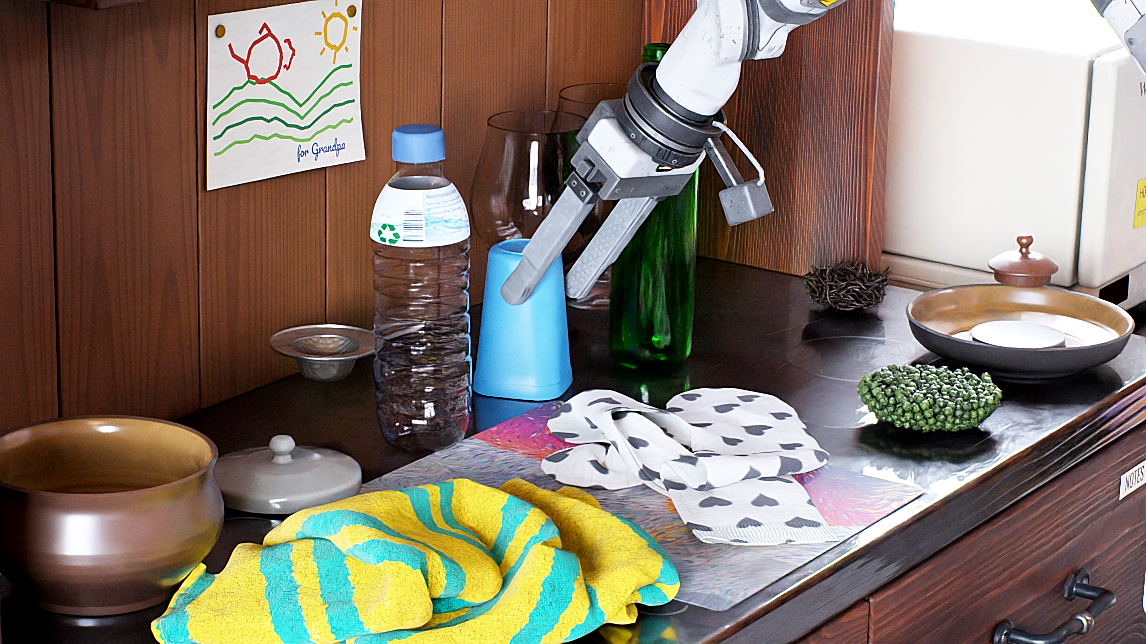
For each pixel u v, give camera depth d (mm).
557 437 1927
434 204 1848
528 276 1965
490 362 2008
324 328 1989
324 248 2050
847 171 2269
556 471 1859
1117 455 2073
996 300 2196
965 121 2401
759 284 2292
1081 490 2029
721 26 1857
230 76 1930
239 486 1793
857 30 2236
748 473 1834
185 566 1629
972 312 2188
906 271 2465
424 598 1557
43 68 1784
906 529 1801
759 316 2210
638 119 1907
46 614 1630
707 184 2344
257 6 1941
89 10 1808
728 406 1986
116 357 1888
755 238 2330
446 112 2141
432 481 1846
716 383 2053
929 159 2428
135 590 1619
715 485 1821
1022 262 2094
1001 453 1927
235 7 1923
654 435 1888
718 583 1695
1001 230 2406
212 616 1578
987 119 2390
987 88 2383
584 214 1938
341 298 2077
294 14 1973
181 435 1697
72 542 1592
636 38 2339
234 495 1787
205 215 1936
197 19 1894
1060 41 2378
